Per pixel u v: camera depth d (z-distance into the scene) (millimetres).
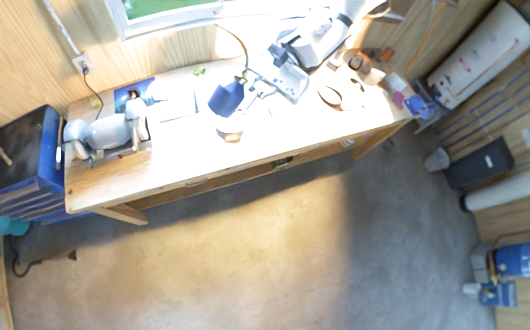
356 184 1777
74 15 576
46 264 1436
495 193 1184
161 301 1407
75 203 774
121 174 826
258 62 486
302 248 1575
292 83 455
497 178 1273
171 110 936
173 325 1341
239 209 1684
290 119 938
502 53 734
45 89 815
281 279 1488
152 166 841
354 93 1025
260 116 939
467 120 1557
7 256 1412
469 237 1542
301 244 1587
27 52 599
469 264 1421
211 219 1651
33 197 837
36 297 1311
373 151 1912
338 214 1676
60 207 1099
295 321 1362
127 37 798
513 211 1067
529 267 668
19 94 752
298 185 1765
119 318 1332
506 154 1021
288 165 1613
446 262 1462
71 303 1336
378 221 1649
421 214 1666
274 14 881
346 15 450
